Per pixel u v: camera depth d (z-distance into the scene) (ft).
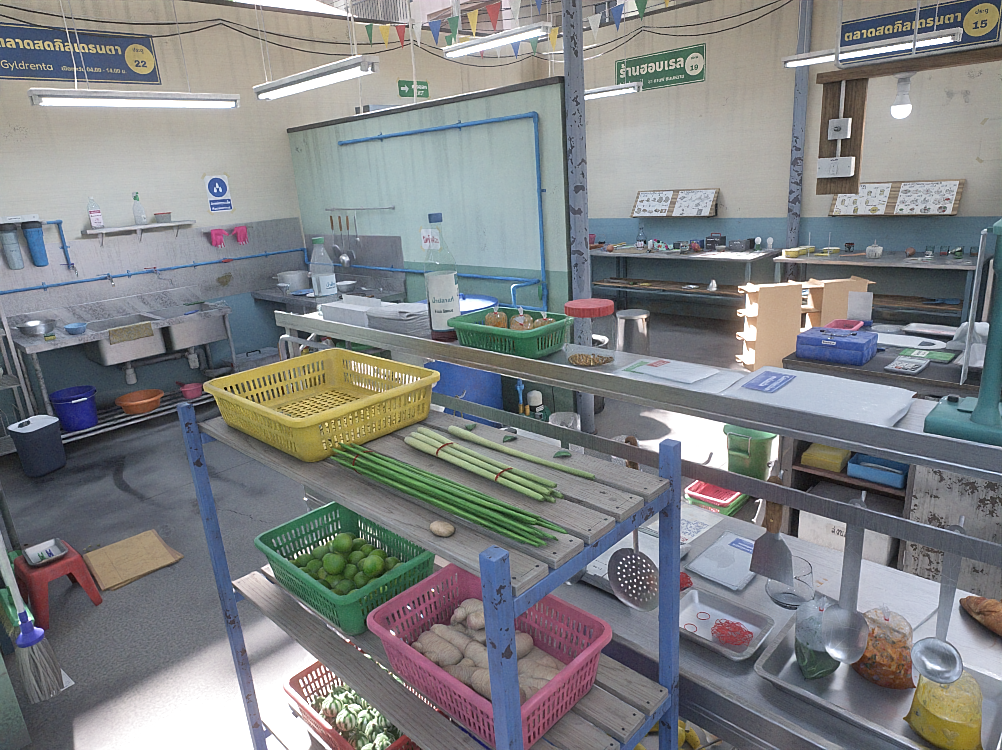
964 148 17.823
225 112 18.353
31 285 15.768
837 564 5.066
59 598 9.962
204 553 10.913
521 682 3.484
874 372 8.004
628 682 3.631
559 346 4.537
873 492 9.376
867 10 18.548
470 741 3.328
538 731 3.335
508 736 2.573
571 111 12.627
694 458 13.059
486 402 14.584
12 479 14.444
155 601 9.715
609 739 3.283
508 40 18.384
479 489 3.249
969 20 17.069
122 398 16.943
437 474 3.446
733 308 23.332
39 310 15.960
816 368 8.541
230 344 17.550
